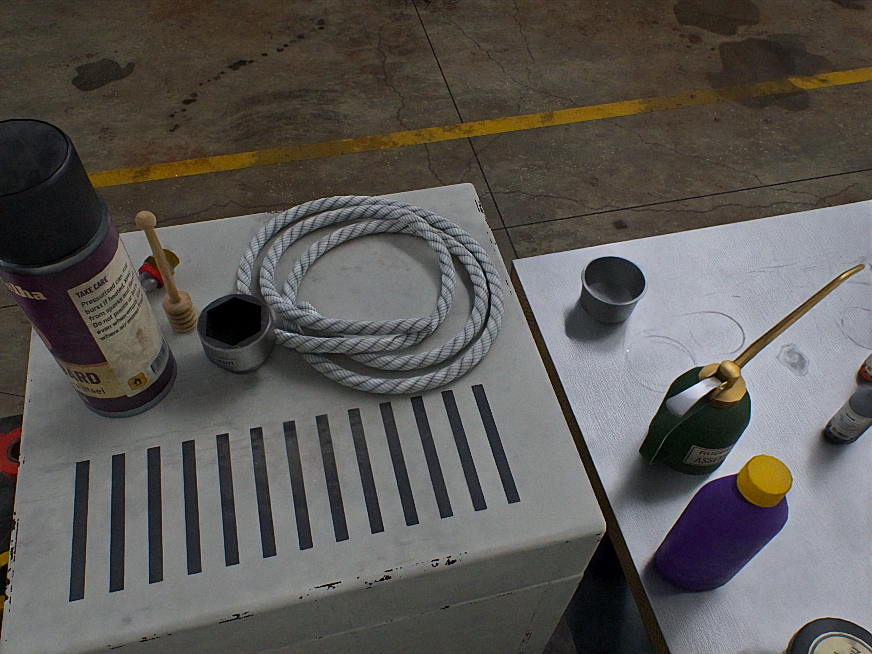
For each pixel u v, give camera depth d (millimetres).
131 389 490
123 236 609
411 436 506
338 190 2280
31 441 497
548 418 517
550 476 491
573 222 2223
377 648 561
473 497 481
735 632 682
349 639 525
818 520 749
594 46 2769
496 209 2248
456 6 2907
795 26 2877
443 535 466
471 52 2728
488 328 550
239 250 603
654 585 706
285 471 489
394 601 483
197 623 433
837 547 733
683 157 2410
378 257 602
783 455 791
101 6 2841
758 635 681
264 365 538
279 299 549
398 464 493
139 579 445
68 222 383
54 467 487
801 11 2941
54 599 437
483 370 540
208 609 436
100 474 484
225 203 2234
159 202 2230
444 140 2432
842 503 760
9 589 441
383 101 2545
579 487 487
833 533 741
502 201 2269
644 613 718
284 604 442
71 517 467
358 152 2386
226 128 2439
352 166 2346
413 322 536
